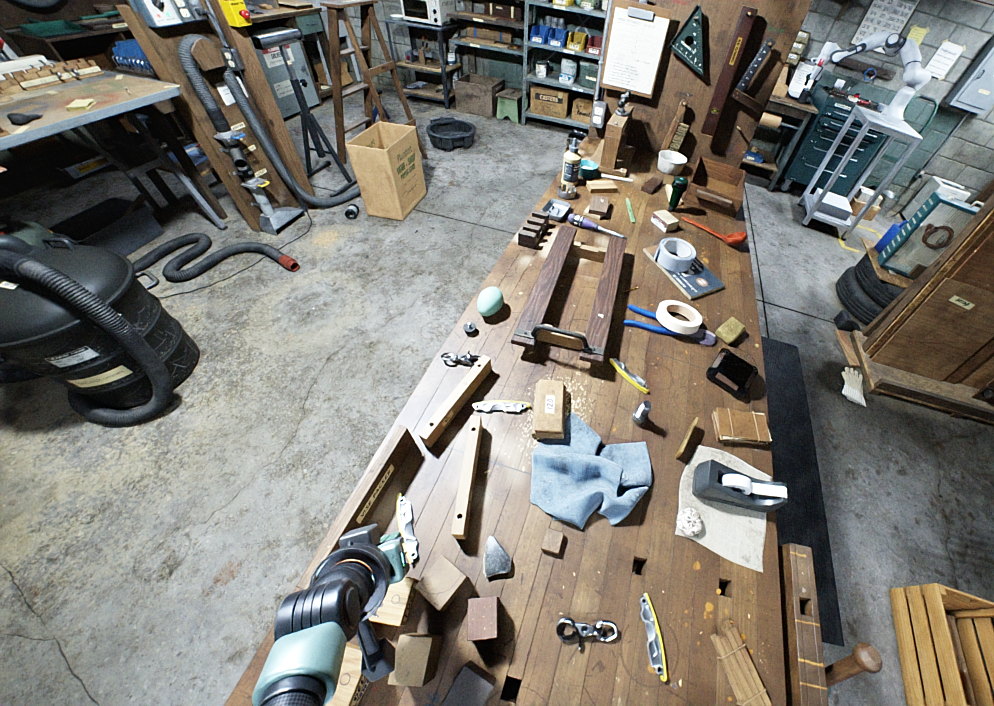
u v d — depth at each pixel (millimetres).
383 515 558
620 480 634
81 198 2183
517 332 779
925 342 1978
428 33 3747
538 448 666
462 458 641
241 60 1713
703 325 951
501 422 698
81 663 885
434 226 2475
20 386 1343
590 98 3783
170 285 1822
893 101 2560
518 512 596
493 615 460
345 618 243
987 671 1192
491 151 3345
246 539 1164
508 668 457
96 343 1142
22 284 1000
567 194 1243
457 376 749
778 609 546
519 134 3691
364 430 1496
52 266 1065
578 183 1351
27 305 982
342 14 2089
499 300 844
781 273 2711
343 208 2481
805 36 2934
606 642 492
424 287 2088
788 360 2122
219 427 1392
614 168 1428
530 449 672
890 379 2067
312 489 1310
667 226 1195
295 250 2139
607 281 930
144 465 1248
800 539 1448
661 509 632
